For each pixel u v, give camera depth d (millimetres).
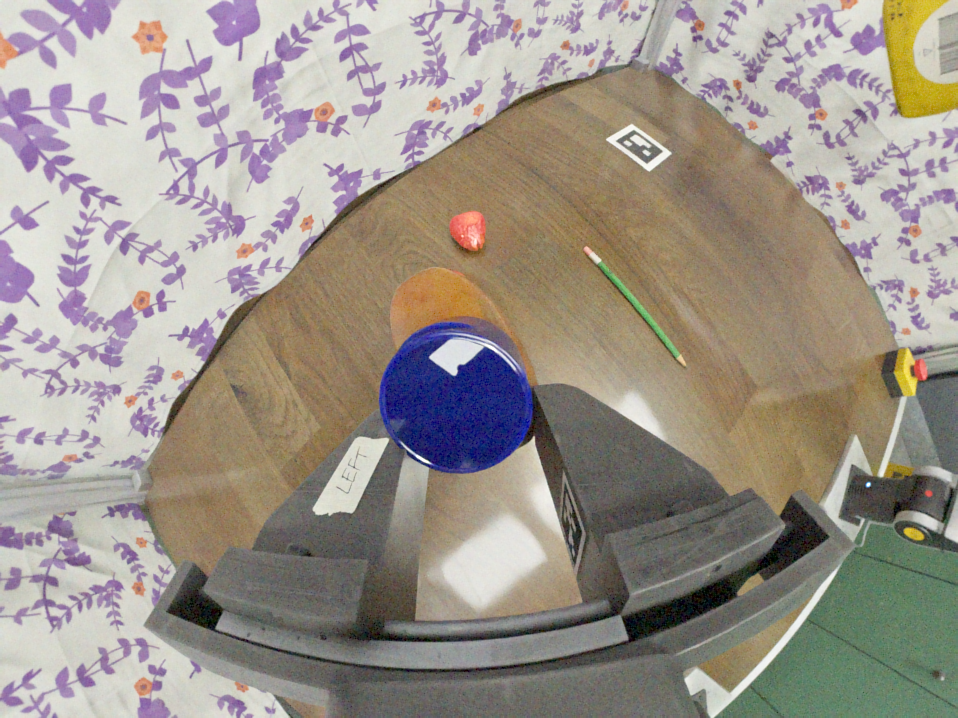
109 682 104
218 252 255
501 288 347
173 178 154
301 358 342
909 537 146
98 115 73
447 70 267
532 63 346
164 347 268
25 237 74
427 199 371
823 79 196
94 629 126
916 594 256
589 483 69
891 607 295
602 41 347
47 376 133
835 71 173
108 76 63
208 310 315
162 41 73
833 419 304
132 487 292
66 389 159
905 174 175
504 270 351
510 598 293
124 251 165
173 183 157
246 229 262
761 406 315
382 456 87
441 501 313
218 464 323
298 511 67
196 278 267
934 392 756
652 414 320
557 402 104
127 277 181
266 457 324
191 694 169
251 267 307
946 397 684
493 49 272
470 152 383
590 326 338
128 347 216
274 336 348
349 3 138
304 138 244
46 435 142
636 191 367
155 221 170
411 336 87
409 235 362
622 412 322
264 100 174
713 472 306
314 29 146
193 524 309
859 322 327
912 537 142
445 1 178
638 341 334
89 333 160
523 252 354
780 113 301
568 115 395
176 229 194
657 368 328
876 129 173
